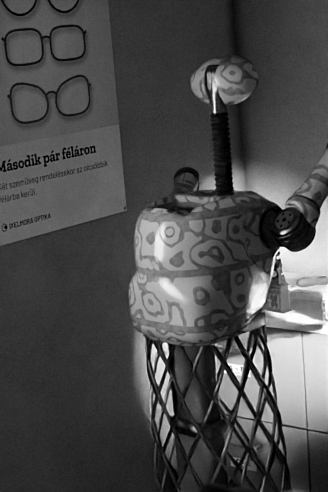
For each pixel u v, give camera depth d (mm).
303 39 3202
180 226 2350
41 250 2755
